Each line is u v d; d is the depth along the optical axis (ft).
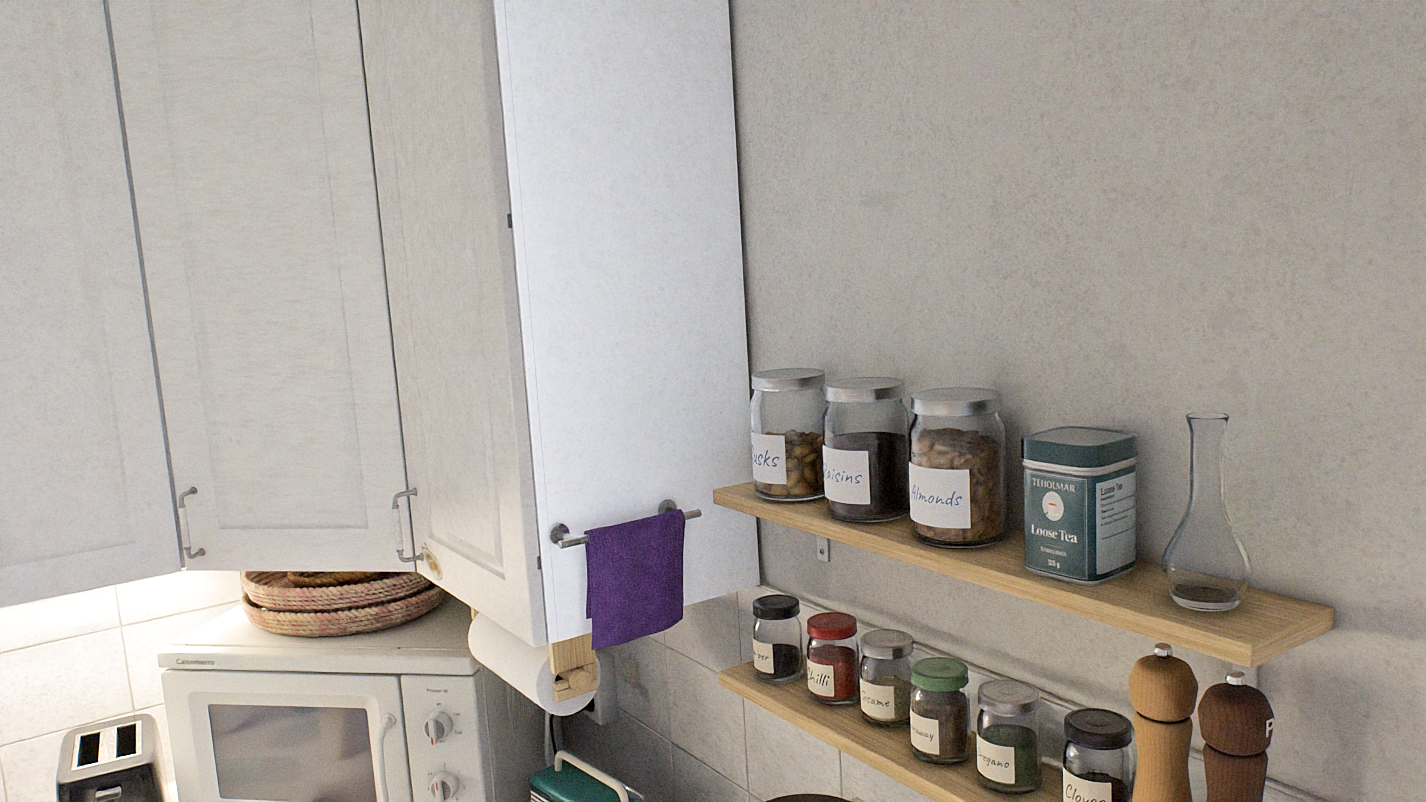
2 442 5.112
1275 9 2.721
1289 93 2.721
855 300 4.134
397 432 5.251
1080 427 3.261
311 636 5.816
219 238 5.262
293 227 5.181
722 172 4.549
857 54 3.949
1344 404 2.712
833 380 3.941
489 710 5.596
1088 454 2.997
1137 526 3.249
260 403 5.364
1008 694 3.447
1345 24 2.593
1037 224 3.400
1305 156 2.709
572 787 5.423
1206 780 2.836
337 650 5.616
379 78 4.840
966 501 3.408
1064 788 3.266
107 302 5.295
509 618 4.438
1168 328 3.079
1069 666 3.530
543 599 4.296
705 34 4.441
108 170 5.246
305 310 5.239
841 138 4.078
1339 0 2.597
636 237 4.353
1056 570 3.120
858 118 3.989
